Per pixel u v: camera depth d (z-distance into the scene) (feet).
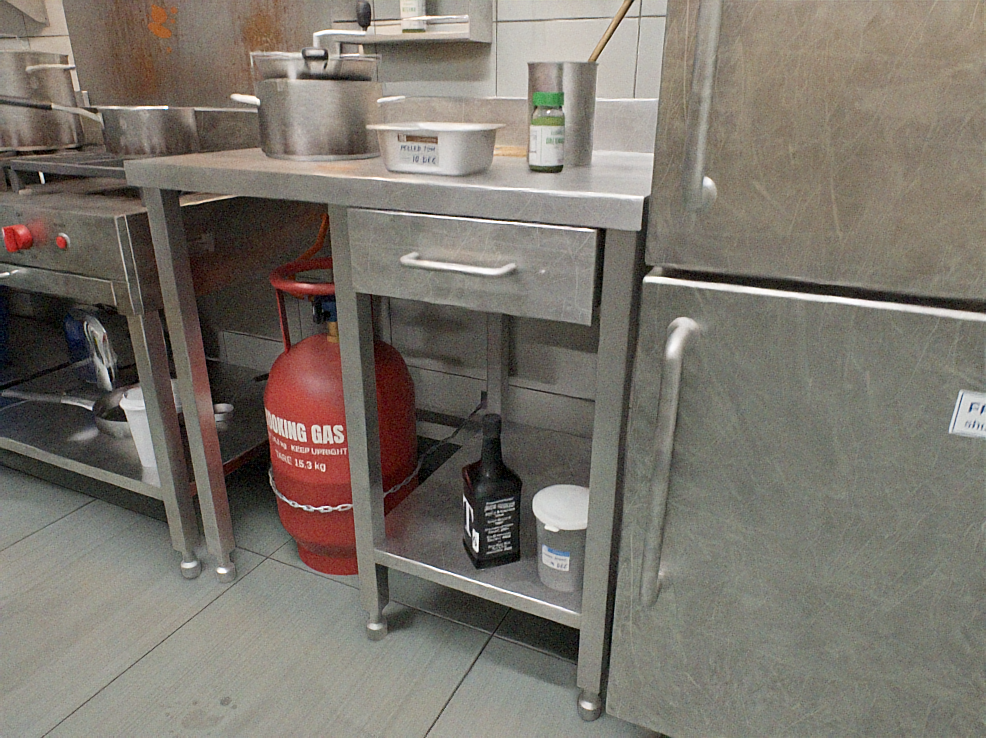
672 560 2.917
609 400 3.128
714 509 2.756
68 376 6.513
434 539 4.206
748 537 2.734
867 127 2.110
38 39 6.651
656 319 2.594
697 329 2.531
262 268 5.006
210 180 3.602
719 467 2.687
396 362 4.758
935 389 2.274
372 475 3.968
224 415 5.651
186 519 4.793
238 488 6.079
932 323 2.213
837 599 2.664
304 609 4.679
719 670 3.003
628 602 3.086
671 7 2.225
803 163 2.215
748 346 2.483
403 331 5.982
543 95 3.308
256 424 5.619
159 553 5.226
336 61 3.749
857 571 2.593
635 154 4.456
